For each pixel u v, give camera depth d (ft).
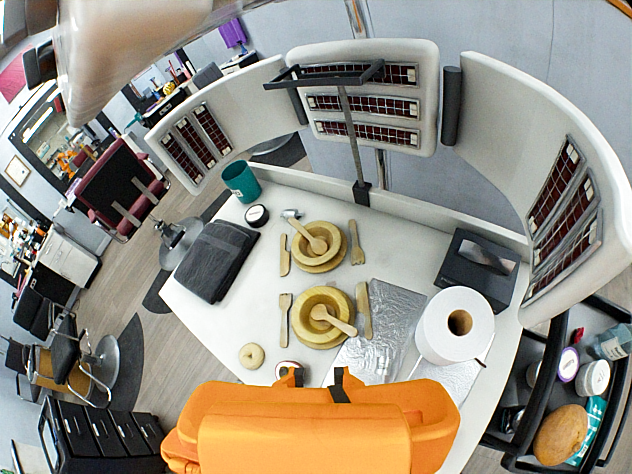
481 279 1.127
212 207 6.885
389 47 0.905
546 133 0.569
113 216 3.917
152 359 4.697
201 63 9.035
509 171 0.916
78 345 3.873
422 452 0.297
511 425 1.137
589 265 0.321
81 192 3.099
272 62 1.418
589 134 0.330
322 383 1.294
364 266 1.631
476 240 1.253
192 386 4.082
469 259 1.213
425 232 1.611
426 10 1.174
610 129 0.667
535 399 0.712
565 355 0.725
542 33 0.666
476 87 0.830
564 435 0.384
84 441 1.635
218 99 1.601
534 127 0.629
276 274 1.818
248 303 1.755
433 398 0.427
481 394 0.941
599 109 0.669
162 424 3.701
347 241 1.781
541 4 0.464
